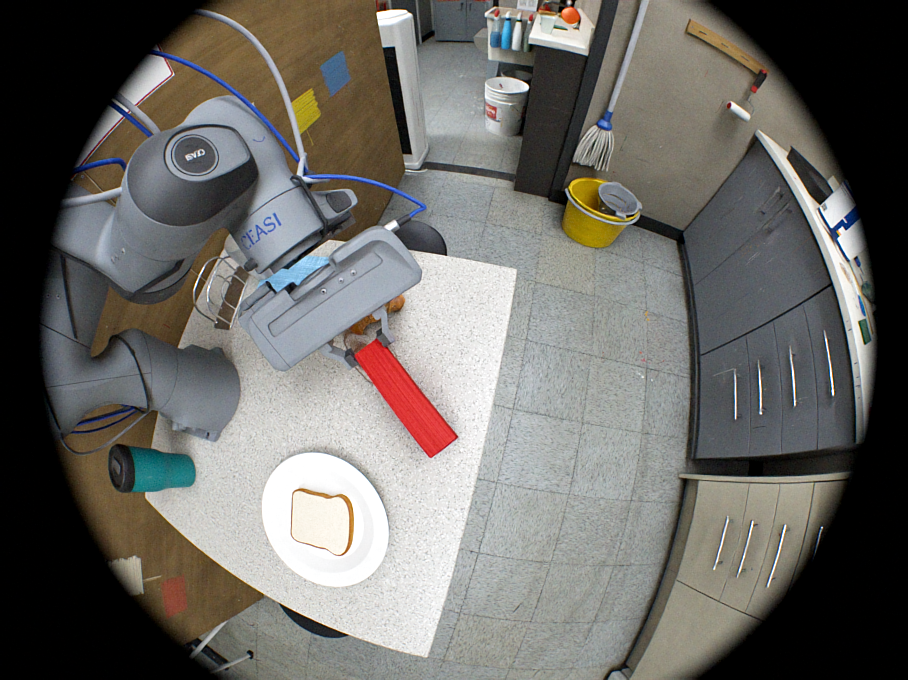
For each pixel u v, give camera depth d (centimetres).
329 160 88.9
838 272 33.9
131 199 9.1
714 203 102.6
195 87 29.8
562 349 122.0
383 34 82.2
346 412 42.3
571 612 81.6
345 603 31.3
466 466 39.4
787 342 57.0
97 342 26.7
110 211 12.0
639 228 146.4
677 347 120.7
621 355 120.3
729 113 63.0
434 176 160.5
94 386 15.5
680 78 62.4
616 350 121.2
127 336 22.7
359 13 61.3
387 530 34.7
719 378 91.7
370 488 36.9
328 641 75.8
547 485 102.8
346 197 27.2
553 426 110.9
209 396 36.6
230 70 35.4
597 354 120.8
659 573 83.8
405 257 27.4
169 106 26.6
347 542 34.0
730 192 89.0
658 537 90.6
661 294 130.9
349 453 40.1
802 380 47.9
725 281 95.3
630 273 135.2
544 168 134.3
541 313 128.0
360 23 65.4
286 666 65.6
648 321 125.8
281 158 20.8
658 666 45.3
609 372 117.8
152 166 9.3
